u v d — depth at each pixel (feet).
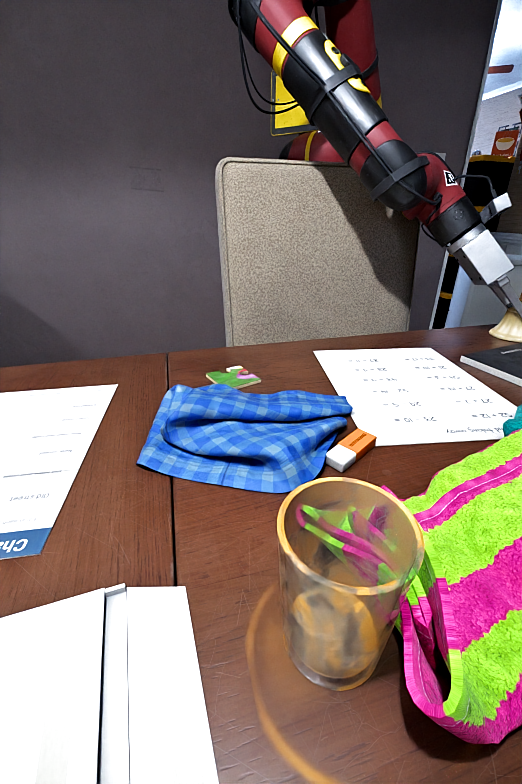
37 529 0.854
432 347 2.046
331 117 1.813
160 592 0.712
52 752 0.478
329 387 1.568
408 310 2.744
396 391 1.527
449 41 5.192
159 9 4.232
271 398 1.427
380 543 0.651
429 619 0.510
